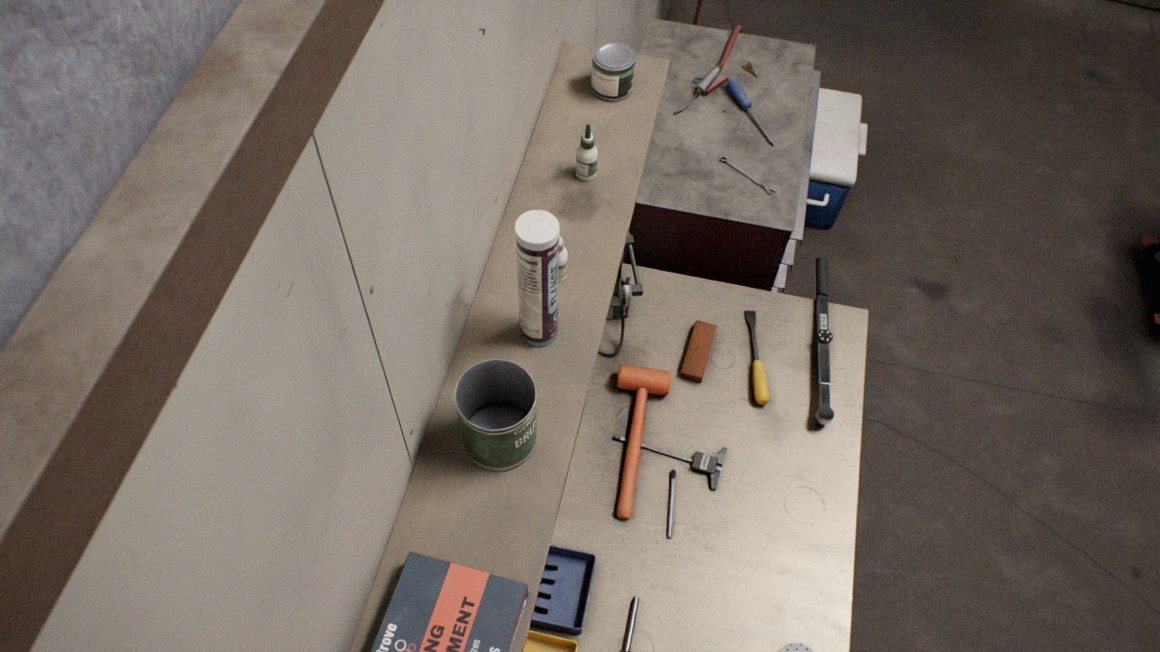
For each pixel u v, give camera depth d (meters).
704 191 2.226
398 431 1.086
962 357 3.155
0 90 0.389
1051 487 2.893
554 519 1.158
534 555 1.131
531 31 1.374
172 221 0.454
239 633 0.739
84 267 0.437
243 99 0.503
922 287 3.318
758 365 2.018
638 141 1.531
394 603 1.053
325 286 0.772
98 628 0.534
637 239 2.317
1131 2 4.243
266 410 0.704
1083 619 2.663
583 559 1.784
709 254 2.304
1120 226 3.507
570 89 1.597
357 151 0.783
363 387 0.924
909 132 3.759
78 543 0.414
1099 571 2.745
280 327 0.699
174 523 0.598
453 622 1.043
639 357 2.052
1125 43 4.110
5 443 0.385
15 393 0.398
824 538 1.828
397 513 1.157
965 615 2.660
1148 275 3.378
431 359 1.172
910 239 3.442
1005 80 3.951
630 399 1.991
